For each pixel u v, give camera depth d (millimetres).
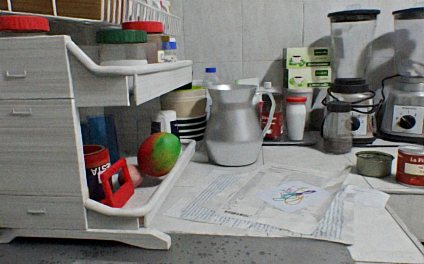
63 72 456
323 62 1075
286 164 853
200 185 736
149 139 629
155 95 545
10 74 466
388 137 1030
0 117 482
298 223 561
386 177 747
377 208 606
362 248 487
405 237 512
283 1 1126
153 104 879
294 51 1068
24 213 509
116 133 909
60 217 503
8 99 475
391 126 1012
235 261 461
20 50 457
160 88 573
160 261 466
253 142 830
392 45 1113
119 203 555
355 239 511
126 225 498
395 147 964
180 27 1124
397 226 543
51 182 493
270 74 1182
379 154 791
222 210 614
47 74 459
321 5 1114
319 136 1112
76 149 477
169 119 792
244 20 1154
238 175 787
